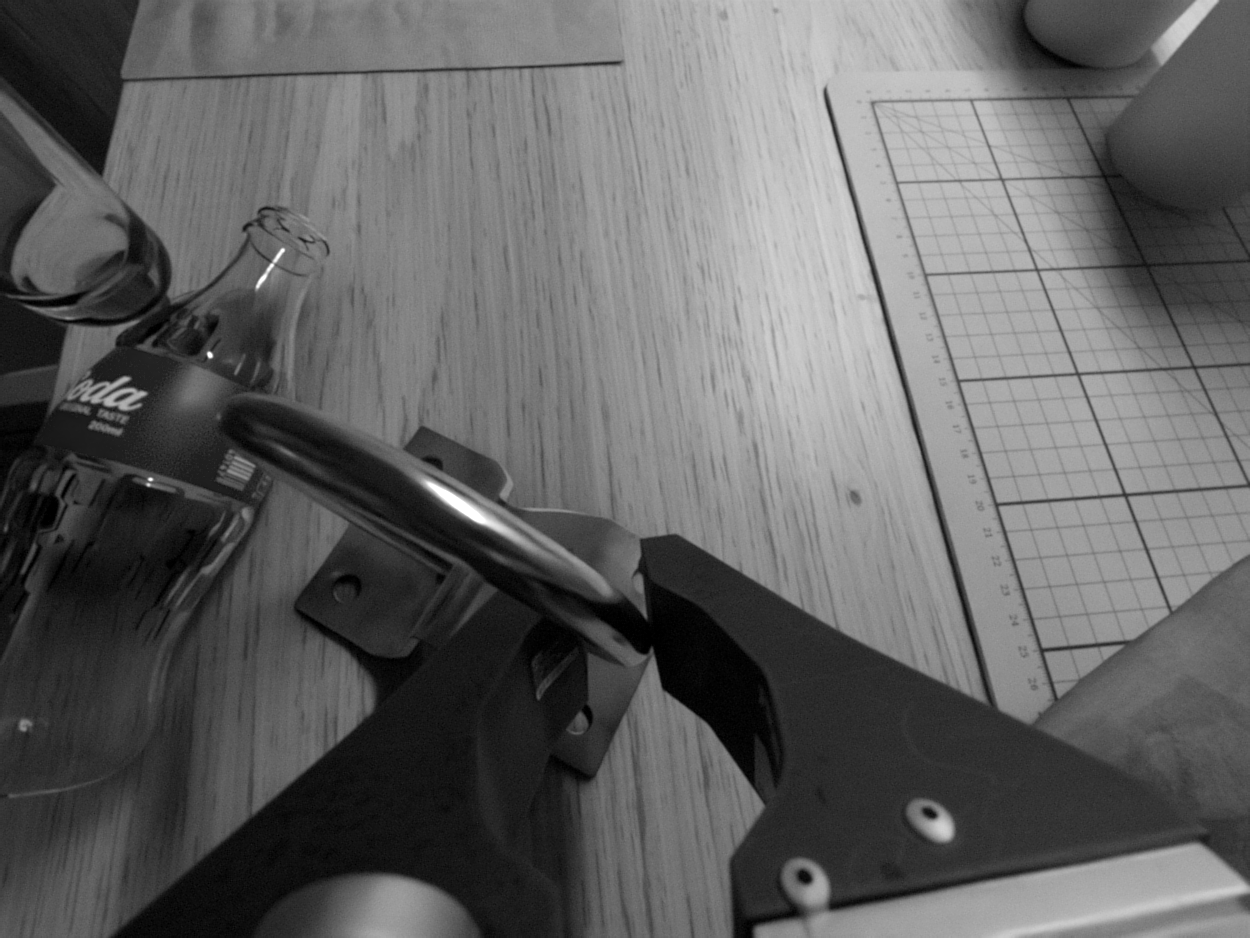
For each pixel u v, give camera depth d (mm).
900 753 54
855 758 54
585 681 101
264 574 166
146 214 208
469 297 202
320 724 154
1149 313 210
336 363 191
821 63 252
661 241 214
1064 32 249
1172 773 138
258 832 53
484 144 227
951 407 193
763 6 263
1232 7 187
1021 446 189
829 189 227
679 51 250
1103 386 198
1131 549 178
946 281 211
